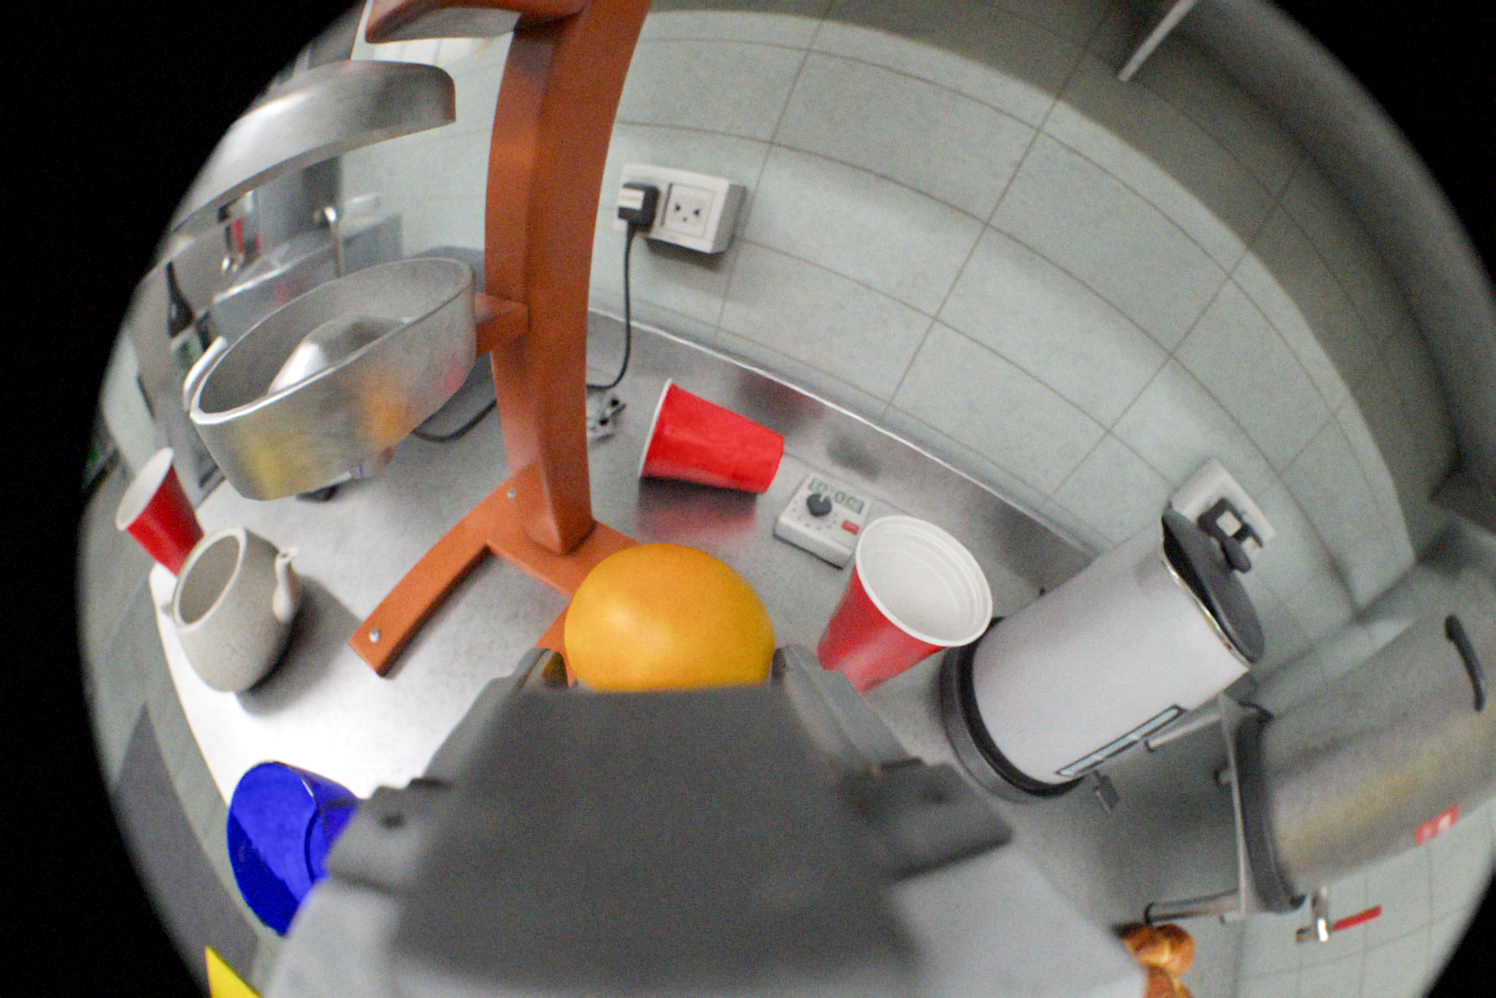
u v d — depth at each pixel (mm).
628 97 210
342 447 64
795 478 440
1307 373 191
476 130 218
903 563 299
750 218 300
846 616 262
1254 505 295
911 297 319
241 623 103
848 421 410
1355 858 103
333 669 171
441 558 240
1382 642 233
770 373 402
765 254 324
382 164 220
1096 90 127
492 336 125
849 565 392
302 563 188
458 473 299
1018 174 210
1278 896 158
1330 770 159
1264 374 221
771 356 402
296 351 54
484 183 281
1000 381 347
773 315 368
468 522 265
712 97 210
